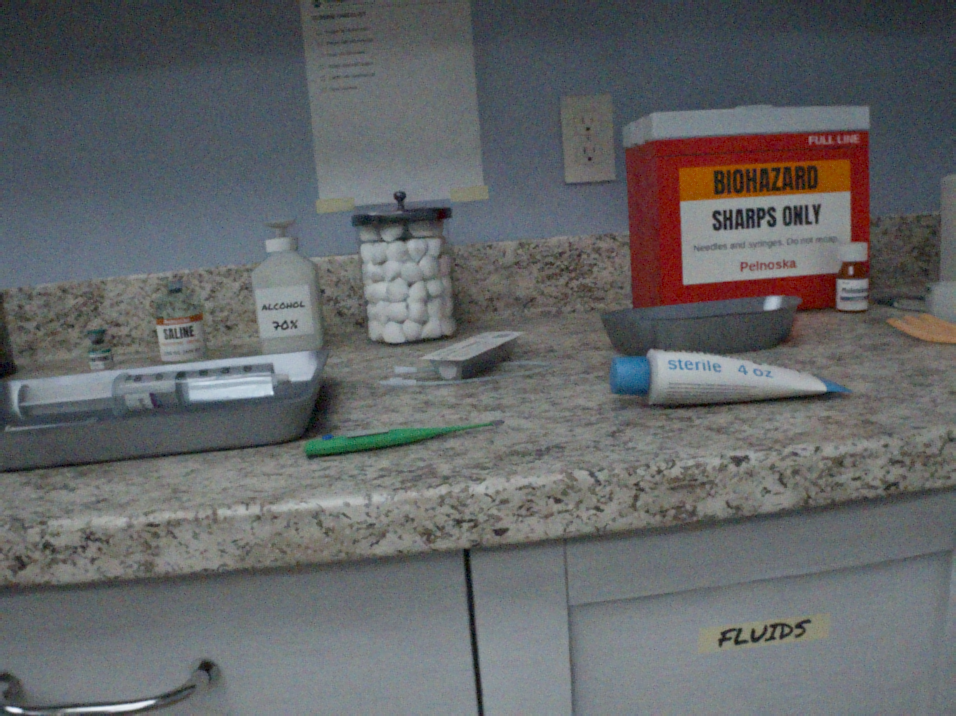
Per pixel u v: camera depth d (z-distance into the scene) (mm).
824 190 845
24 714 400
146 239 968
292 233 983
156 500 408
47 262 962
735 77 991
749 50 986
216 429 485
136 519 387
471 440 476
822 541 461
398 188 981
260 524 392
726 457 410
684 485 408
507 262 993
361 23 937
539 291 1003
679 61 982
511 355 741
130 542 388
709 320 649
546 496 402
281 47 937
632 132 894
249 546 394
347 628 445
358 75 949
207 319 974
